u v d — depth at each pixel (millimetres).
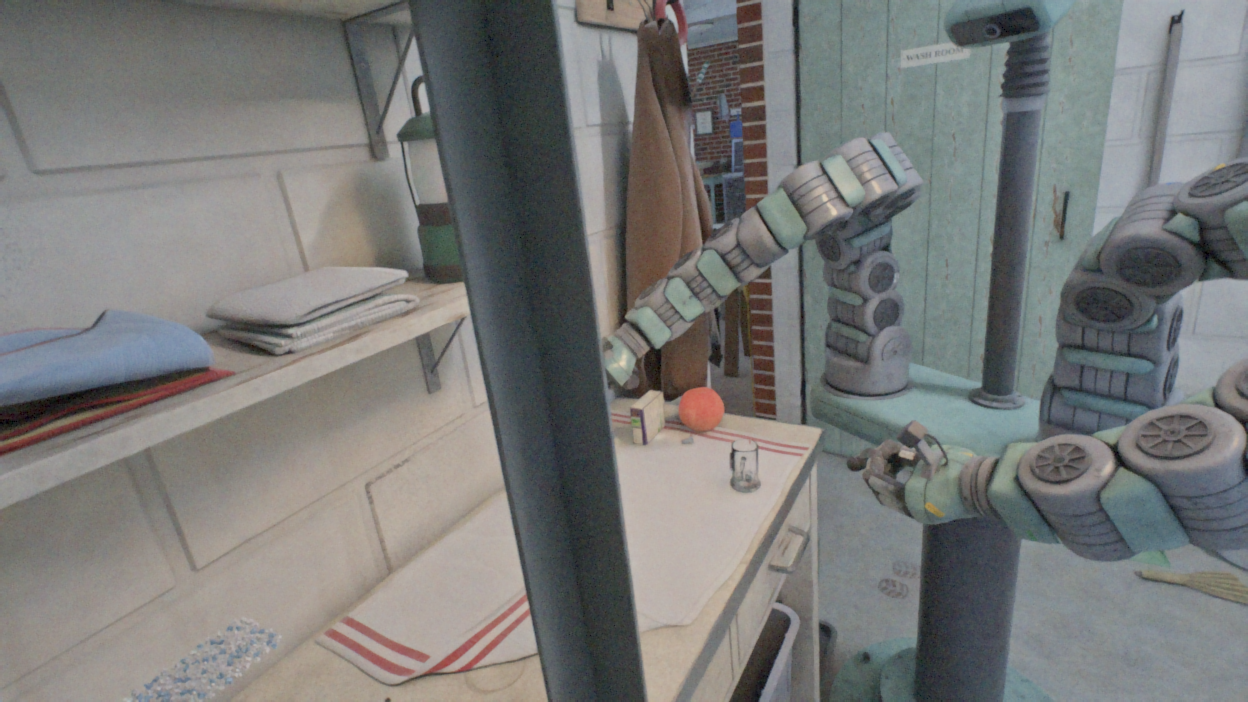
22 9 481
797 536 1020
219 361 506
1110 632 1600
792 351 2517
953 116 1918
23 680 513
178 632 608
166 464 588
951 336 2128
